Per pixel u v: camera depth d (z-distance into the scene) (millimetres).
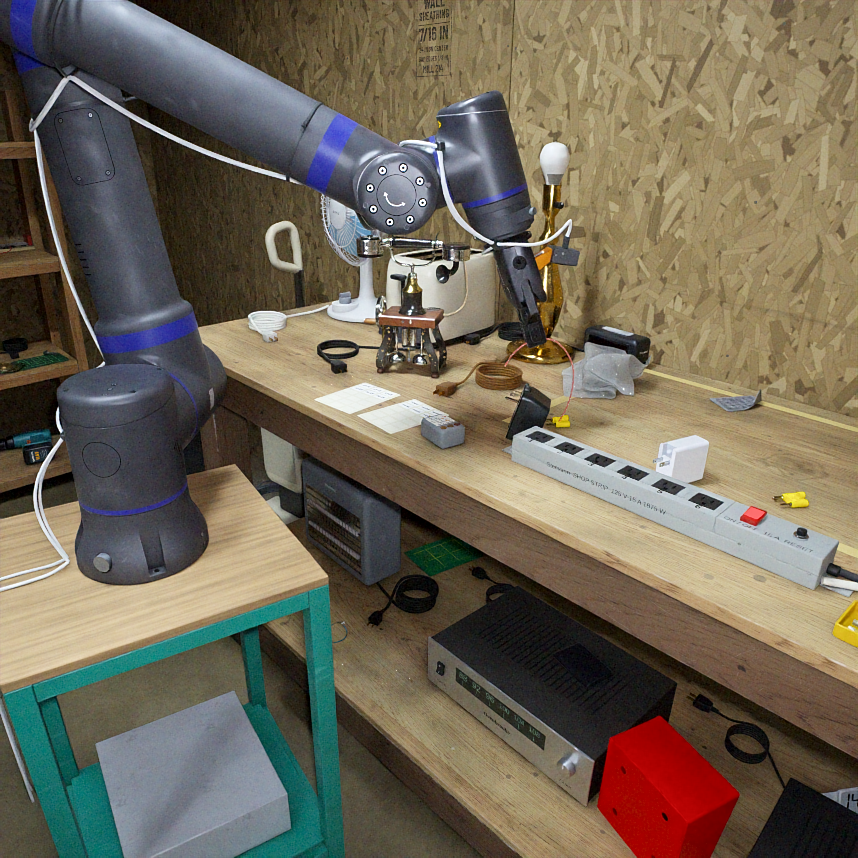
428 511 1075
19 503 2656
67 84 920
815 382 1270
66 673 853
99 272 1020
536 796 1238
